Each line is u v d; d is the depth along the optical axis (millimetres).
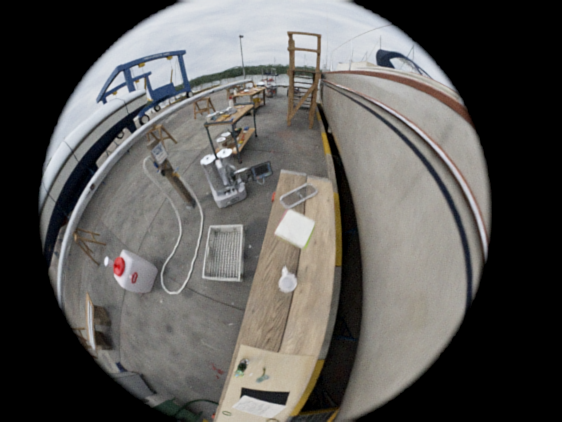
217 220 1714
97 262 1230
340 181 3871
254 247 1502
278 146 2607
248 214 1744
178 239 1553
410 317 197
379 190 632
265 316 616
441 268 142
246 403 218
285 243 853
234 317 1086
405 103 256
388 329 288
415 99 180
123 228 1691
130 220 1784
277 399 248
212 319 1062
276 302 659
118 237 1583
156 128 2450
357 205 1050
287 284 707
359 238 1023
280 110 4124
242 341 529
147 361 515
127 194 2211
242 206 1817
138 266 1004
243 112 1913
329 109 1827
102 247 1436
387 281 449
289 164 2262
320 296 656
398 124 364
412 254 316
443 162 146
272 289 702
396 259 419
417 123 233
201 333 959
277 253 820
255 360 454
